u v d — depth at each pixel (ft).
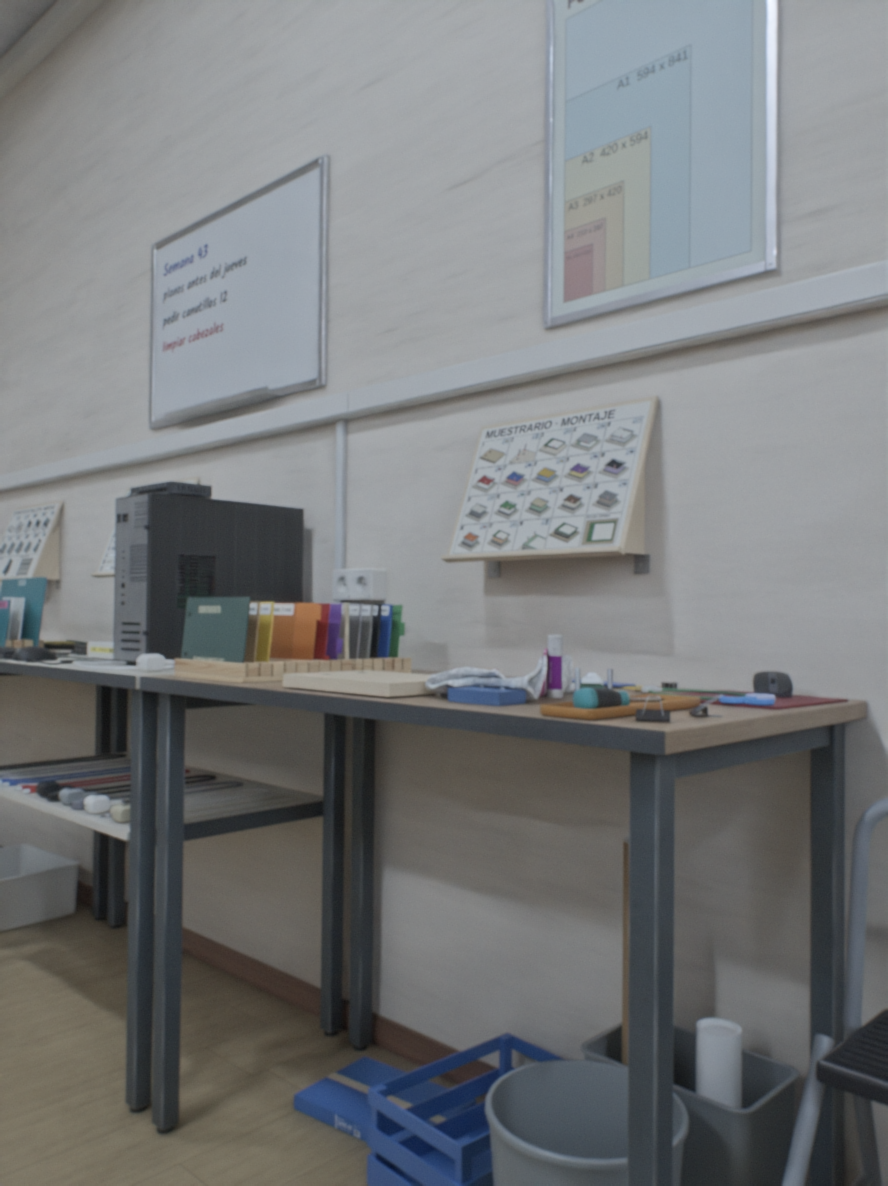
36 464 12.255
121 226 10.765
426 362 7.279
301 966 8.210
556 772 6.338
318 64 8.290
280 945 8.425
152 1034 6.487
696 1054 5.088
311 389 8.271
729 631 5.490
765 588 5.343
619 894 5.976
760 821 5.337
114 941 9.764
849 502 5.028
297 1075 6.972
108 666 7.296
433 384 7.035
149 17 10.404
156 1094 6.190
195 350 9.544
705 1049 4.991
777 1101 4.862
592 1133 4.942
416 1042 7.154
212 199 9.444
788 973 5.209
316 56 8.312
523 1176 4.221
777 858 5.264
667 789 3.693
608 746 3.699
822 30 5.181
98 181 11.184
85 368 11.329
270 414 8.464
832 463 5.095
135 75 10.601
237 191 9.136
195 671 6.086
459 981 6.914
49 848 11.760
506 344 6.719
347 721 7.847
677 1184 4.324
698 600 5.632
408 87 7.481
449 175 7.146
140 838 6.430
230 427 8.906
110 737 10.492
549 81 6.441
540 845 6.420
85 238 11.395
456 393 6.952
